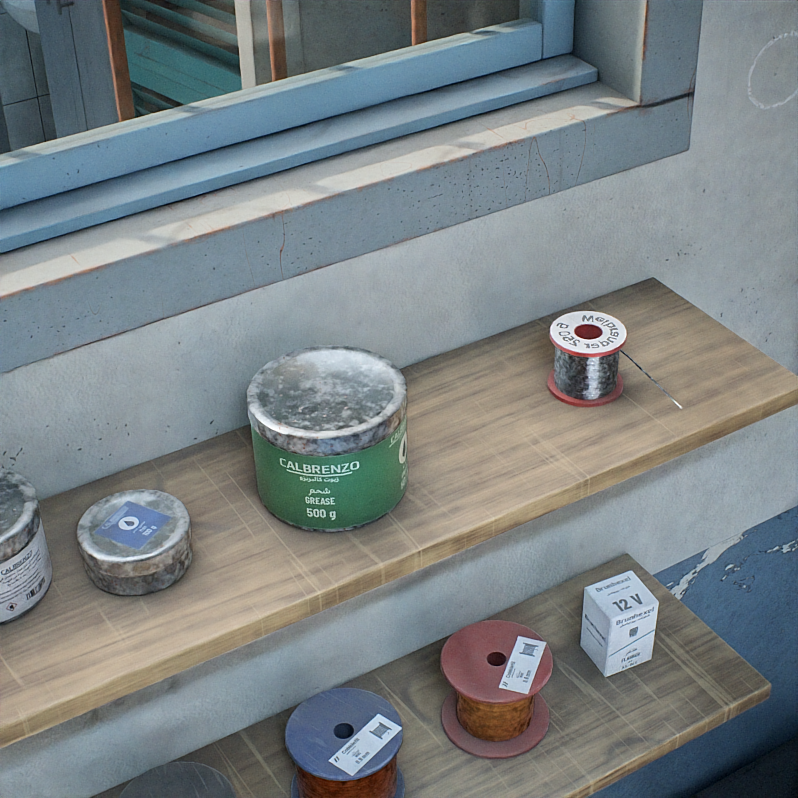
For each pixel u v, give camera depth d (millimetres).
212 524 934
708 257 1198
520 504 943
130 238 918
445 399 1039
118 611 871
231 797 1041
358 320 1031
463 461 981
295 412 900
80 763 1111
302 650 1180
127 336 933
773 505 1448
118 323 919
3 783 1078
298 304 994
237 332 979
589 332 1033
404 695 1211
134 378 953
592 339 1036
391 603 1209
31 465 944
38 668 834
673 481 1334
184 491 962
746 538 1452
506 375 1061
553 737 1170
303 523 923
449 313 1074
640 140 1082
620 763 1146
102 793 1133
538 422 1014
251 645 1145
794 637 1613
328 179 976
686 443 1002
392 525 929
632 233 1135
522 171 1035
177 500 907
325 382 925
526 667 1138
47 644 850
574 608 1289
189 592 883
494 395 1041
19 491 868
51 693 818
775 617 1566
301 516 920
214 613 868
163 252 910
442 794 1126
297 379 928
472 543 934
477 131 1031
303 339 1013
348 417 894
